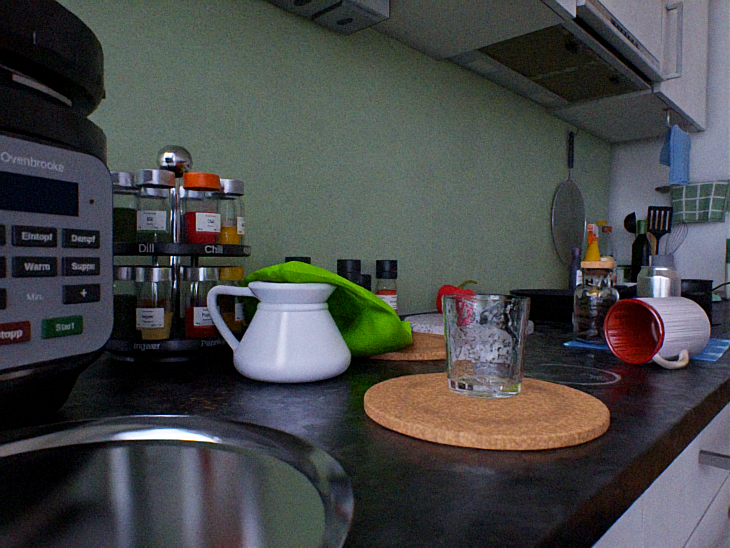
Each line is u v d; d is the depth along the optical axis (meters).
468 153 1.376
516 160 1.567
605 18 1.117
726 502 0.697
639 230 1.874
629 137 2.037
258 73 0.895
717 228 1.898
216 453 0.329
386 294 1.068
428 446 0.351
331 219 1.027
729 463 0.545
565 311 1.147
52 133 0.340
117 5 0.724
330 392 0.491
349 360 0.560
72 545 0.223
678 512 0.505
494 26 1.083
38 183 0.316
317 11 0.922
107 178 0.364
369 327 0.600
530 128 1.628
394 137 1.158
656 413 0.433
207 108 0.827
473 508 0.264
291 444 0.318
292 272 0.511
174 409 0.431
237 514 0.251
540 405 0.417
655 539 0.448
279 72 0.927
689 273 1.960
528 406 0.414
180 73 0.793
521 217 1.600
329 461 0.288
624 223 1.982
